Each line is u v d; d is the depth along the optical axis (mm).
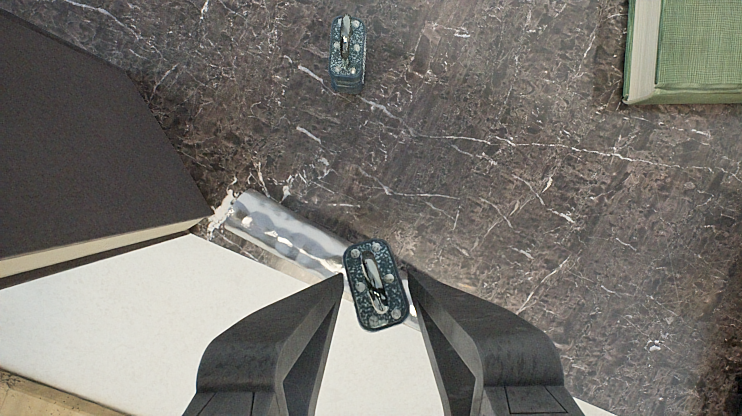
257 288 250
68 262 140
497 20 237
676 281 268
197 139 233
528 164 250
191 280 246
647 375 276
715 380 281
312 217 244
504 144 247
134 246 180
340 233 247
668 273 267
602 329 269
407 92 238
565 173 252
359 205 245
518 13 237
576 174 253
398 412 268
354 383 263
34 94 139
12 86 130
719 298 272
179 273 245
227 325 251
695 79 219
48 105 143
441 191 248
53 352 246
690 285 269
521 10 237
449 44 236
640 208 259
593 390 275
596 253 261
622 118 250
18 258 108
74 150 144
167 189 198
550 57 242
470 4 234
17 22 153
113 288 243
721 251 268
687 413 283
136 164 181
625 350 272
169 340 250
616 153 253
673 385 279
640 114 251
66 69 167
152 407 255
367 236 248
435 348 104
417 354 264
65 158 137
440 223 251
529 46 240
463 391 91
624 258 263
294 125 236
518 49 240
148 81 227
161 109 229
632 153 254
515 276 259
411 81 238
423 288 111
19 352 244
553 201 254
